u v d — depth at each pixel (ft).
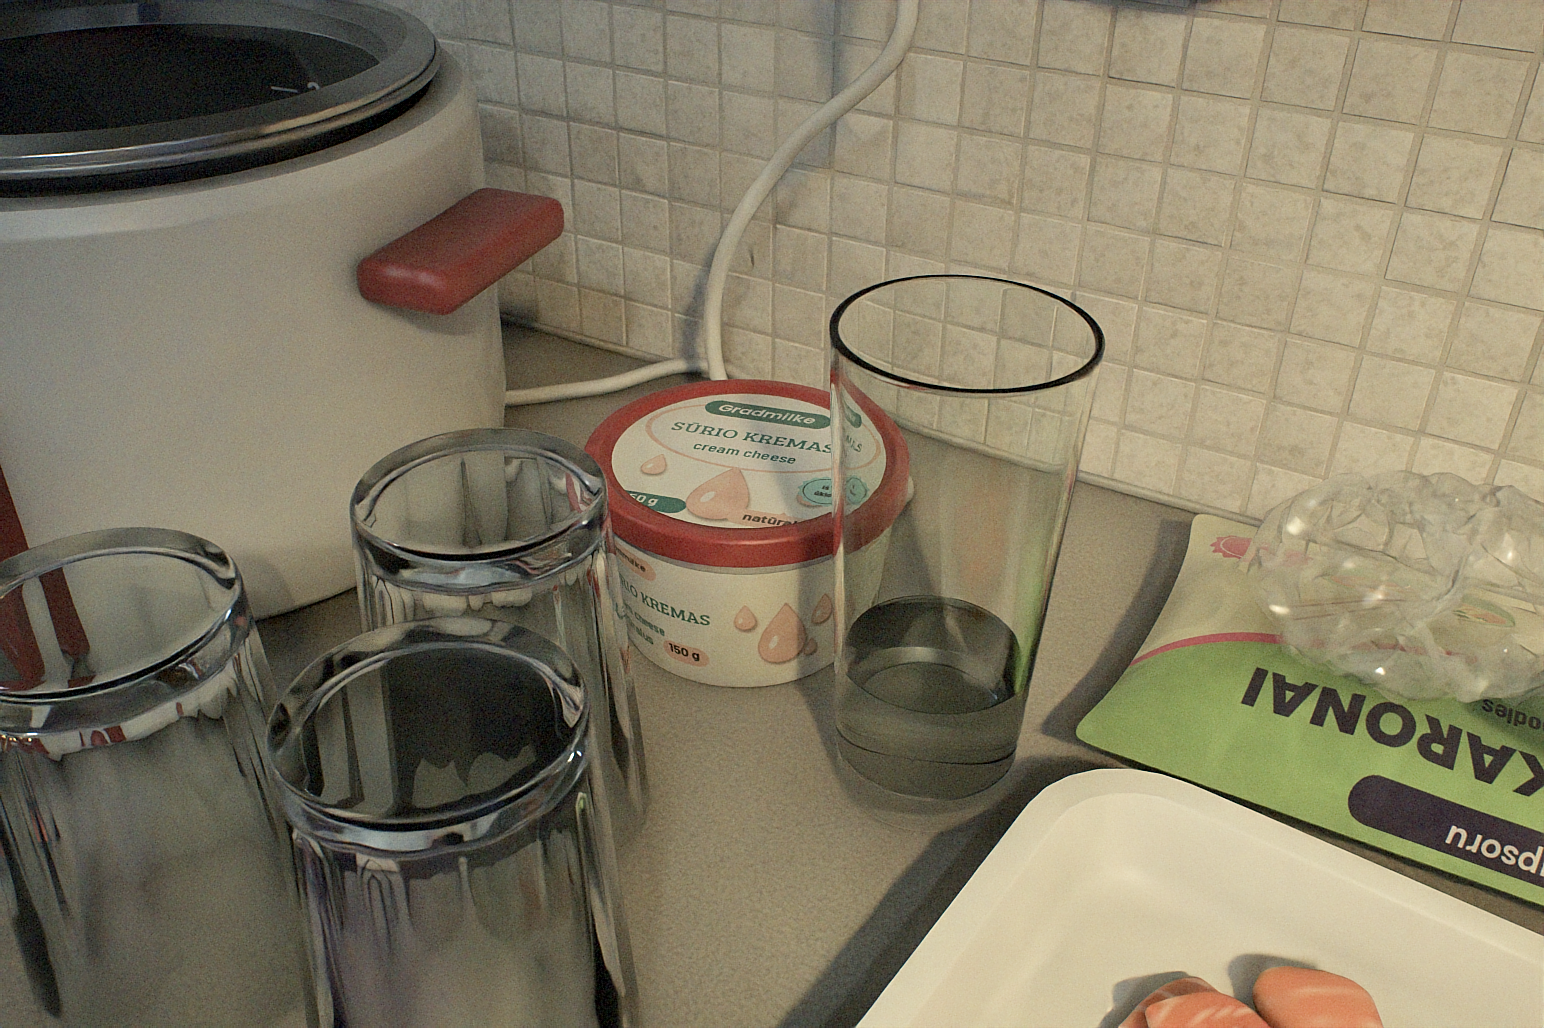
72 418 1.231
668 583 1.331
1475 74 1.333
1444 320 1.456
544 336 2.081
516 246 1.359
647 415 1.468
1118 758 1.326
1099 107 1.530
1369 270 1.469
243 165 1.251
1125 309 1.624
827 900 1.173
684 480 1.358
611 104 1.846
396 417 1.407
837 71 1.664
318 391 1.322
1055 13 1.500
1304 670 1.264
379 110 1.313
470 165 1.449
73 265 1.160
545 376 1.972
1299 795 1.197
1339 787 1.192
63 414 1.227
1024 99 1.565
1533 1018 1.021
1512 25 1.298
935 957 1.004
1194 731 1.248
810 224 1.781
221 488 1.311
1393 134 1.394
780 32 1.676
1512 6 1.291
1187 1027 1.001
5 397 1.213
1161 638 1.353
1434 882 1.201
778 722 1.362
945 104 1.612
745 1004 1.084
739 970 1.111
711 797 1.273
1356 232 1.457
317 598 1.439
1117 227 1.585
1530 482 1.492
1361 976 1.083
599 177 1.911
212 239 1.195
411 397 1.417
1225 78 1.446
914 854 1.219
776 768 1.307
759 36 1.689
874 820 1.252
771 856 1.214
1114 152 1.541
